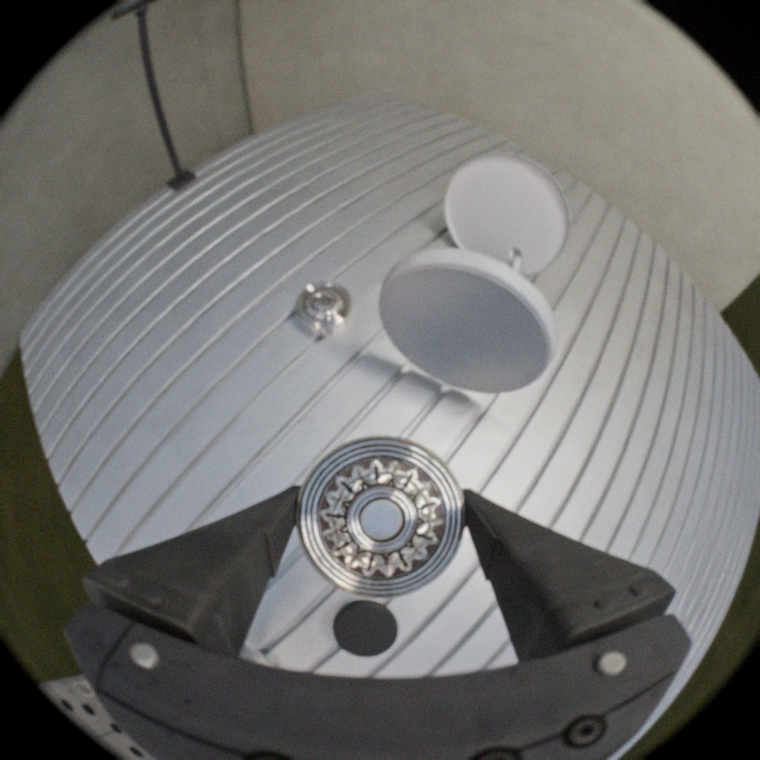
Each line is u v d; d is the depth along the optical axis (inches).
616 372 18.05
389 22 27.51
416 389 16.75
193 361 16.79
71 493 12.70
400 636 12.06
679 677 8.06
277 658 11.10
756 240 15.74
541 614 2.36
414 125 28.24
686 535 13.77
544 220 16.22
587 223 23.94
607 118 23.34
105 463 14.15
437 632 12.18
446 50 28.53
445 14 22.52
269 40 38.84
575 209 24.59
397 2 23.13
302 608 12.34
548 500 14.87
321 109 29.38
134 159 47.81
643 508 14.67
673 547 13.52
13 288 35.78
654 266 23.18
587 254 22.11
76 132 28.26
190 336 17.12
